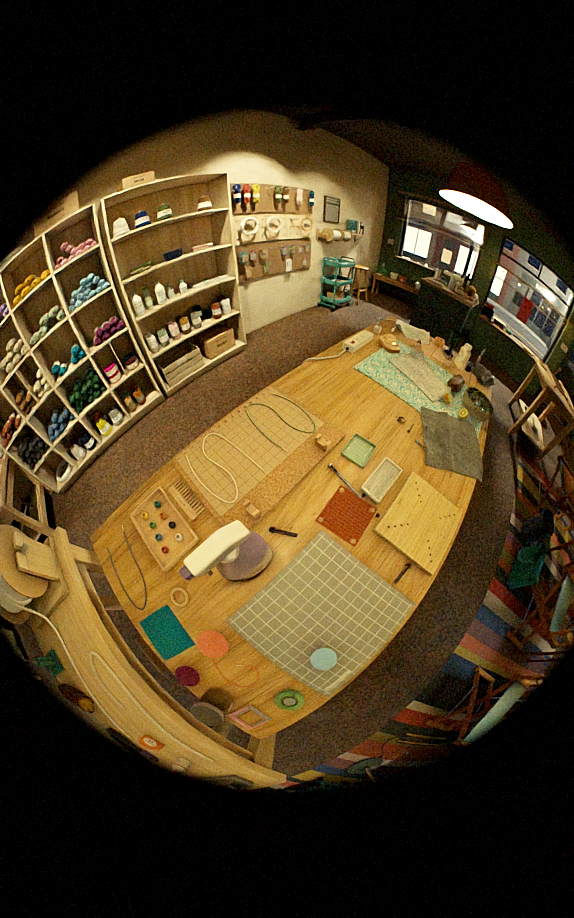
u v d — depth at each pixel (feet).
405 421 2.189
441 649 2.304
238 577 1.010
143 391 5.530
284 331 7.648
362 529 1.600
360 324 8.207
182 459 1.878
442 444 1.999
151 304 3.790
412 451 1.986
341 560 1.429
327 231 5.724
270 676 0.968
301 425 2.077
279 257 5.867
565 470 2.611
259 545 1.061
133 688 0.494
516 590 2.539
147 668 2.046
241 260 4.960
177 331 4.715
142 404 5.205
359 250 8.132
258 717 0.705
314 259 6.993
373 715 1.600
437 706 1.315
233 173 2.266
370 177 3.994
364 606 1.231
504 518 3.694
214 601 1.294
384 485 1.787
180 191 2.034
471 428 2.133
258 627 1.160
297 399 2.329
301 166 2.781
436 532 1.485
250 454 1.910
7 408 1.814
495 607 2.498
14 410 1.949
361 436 2.019
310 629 1.155
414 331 3.290
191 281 4.569
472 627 2.403
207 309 5.399
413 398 2.370
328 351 2.840
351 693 2.051
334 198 4.634
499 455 4.735
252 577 1.351
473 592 2.881
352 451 1.967
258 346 7.067
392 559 1.461
